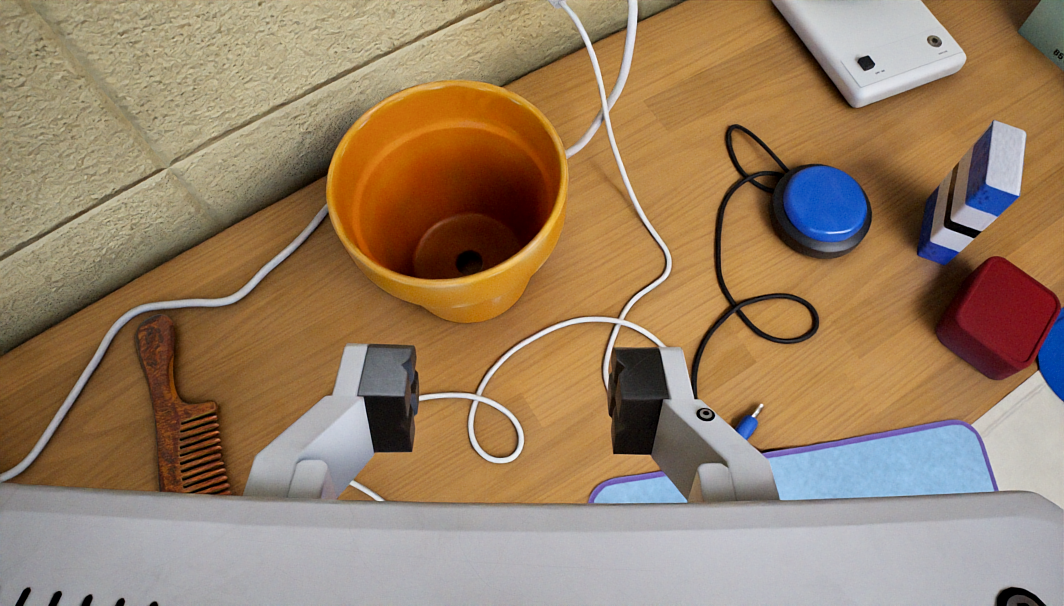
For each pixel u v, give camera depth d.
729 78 0.610
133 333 0.535
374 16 0.495
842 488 0.480
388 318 0.535
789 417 0.501
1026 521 0.114
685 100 0.602
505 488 0.487
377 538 0.109
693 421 0.141
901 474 0.481
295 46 0.479
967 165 0.488
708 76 0.611
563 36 0.627
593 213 0.564
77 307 0.565
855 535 0.112
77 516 0.109
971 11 0.638
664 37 0.628
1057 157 0.576
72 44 0.383
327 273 0.550
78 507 0.110
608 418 0.504
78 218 0.490
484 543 0.110
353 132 0.444
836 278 0.539
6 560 0.102
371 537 0.110
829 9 0.606
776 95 0.603
